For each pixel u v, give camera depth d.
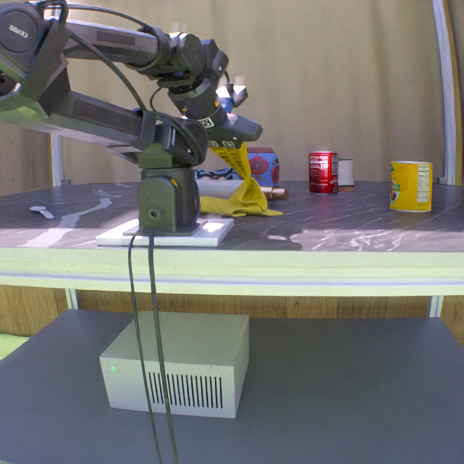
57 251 0.507
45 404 0.967
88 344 1.339
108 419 0.922
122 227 0.570
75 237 0.567
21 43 0.267
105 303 1.749
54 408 0.952
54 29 0.284
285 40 1.358
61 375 1.125
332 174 1.008
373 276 0.478
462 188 1.249
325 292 0.490
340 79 1.380
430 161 1.418
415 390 1.006
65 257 0.508
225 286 0.503
